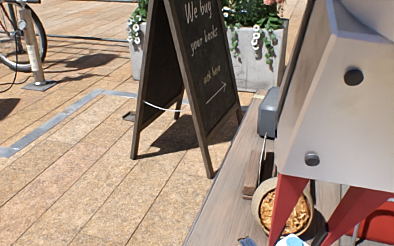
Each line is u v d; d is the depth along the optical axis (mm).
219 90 1960
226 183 566
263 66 2672
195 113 1691
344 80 121
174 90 2187
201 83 1772
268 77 2697
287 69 182
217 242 458
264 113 659
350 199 214
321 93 129
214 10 1936
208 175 1814
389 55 114
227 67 2069
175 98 2234
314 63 128
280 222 237
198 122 1713
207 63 1839
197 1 1763
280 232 247
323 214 501
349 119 135
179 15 1604
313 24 140
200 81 1764
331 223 239
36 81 2953
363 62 117
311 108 134
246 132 709
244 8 2637
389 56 114
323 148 149
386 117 132
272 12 2590
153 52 1736
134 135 1905
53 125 2364
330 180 163
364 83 123
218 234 471
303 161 157
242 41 2640
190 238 465
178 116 2418
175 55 1998
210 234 471
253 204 453
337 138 143
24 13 2709
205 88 1810
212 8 1915
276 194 224
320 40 125
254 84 2754
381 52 113
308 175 163
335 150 149
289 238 410
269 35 2562
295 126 144
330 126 139
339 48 115
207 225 485
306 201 446
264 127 671
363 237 442
